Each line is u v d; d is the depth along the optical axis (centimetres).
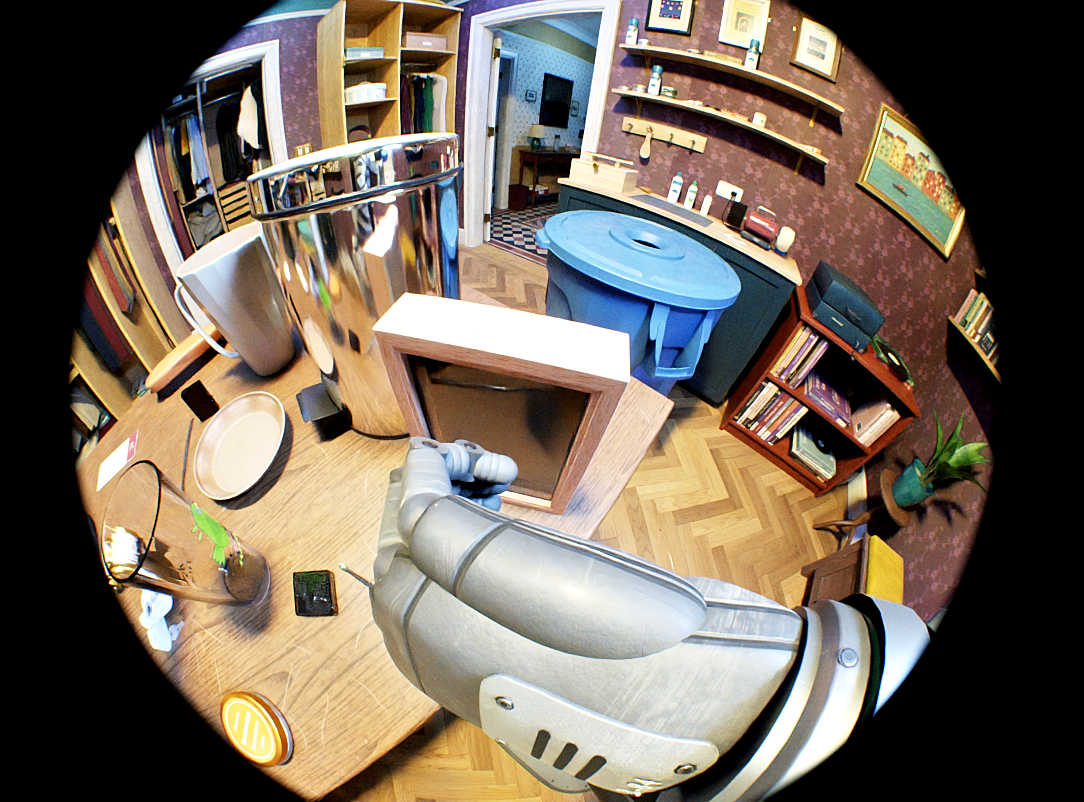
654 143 129.5
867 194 68.8
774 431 129.4
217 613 13.7
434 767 45.7
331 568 20.5
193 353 30.1
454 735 56.0
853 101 44.3
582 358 14.1
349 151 11.4
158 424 24.1
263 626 15.0
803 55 45.1
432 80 158.1
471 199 236.1
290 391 32.5
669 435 146.4
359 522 23.9
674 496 123.9
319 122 142.3
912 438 83.7
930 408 74.0
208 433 24.0
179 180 108.3
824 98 54.8
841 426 99.8
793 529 111.8
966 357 48.6
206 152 118.8
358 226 14.7
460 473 9.0
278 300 30.2
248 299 24.7
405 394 17.8
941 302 58.3
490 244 279.3
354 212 14.0
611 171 123.3
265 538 20.4
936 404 69.5
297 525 22.2
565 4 86.5
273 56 72.2
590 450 18.0
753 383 127.8
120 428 20.6
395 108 150.0
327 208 12.9
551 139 350.0
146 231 74.1
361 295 18.0
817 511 117.9
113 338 60.3
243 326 26.0
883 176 56.1
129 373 97.0
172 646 8.4
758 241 108.9
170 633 9.2
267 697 10.5
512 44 200.7
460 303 16.2
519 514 26.6
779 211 109.1
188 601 12.8
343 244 15.0
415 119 180.7
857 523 87.8
